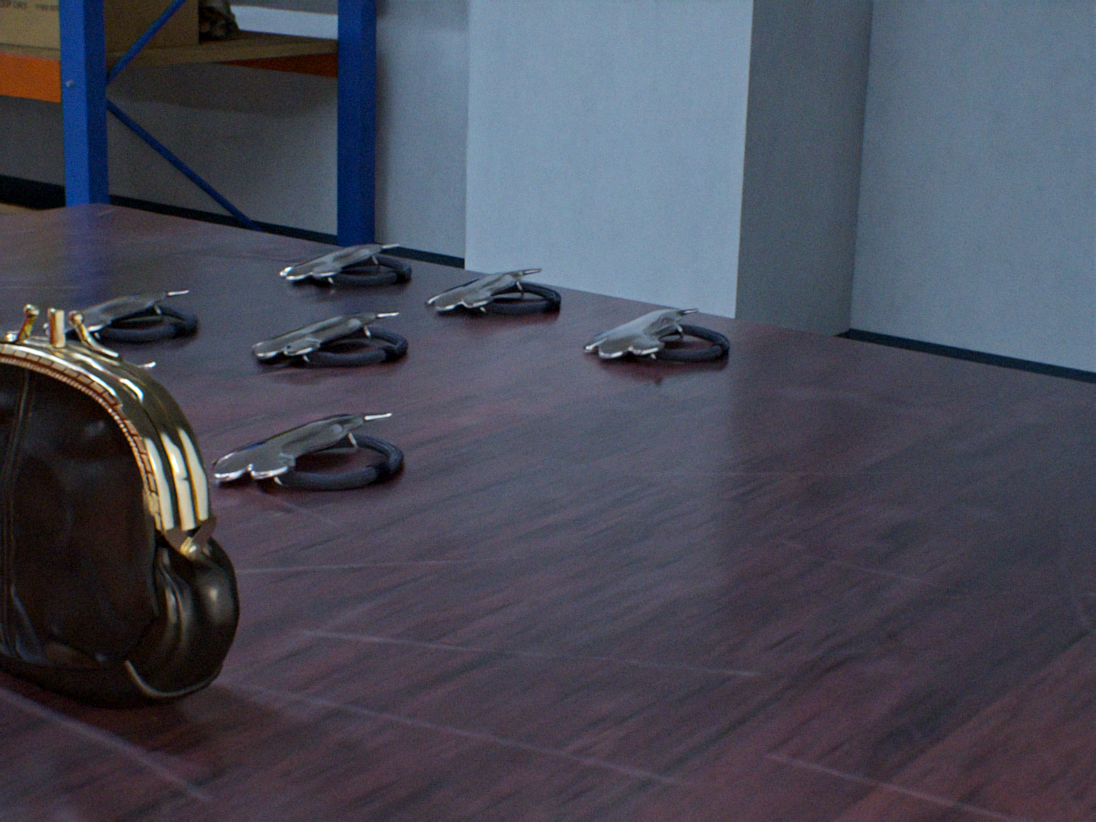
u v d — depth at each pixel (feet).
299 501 2.082
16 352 1.551
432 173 14.171
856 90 11.864
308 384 2.546
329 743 1.514
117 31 12.732
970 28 11.489
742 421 2.440
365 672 1.649
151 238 3.478
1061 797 1.464
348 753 1.499
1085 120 11.180
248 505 2.064
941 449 2.348
